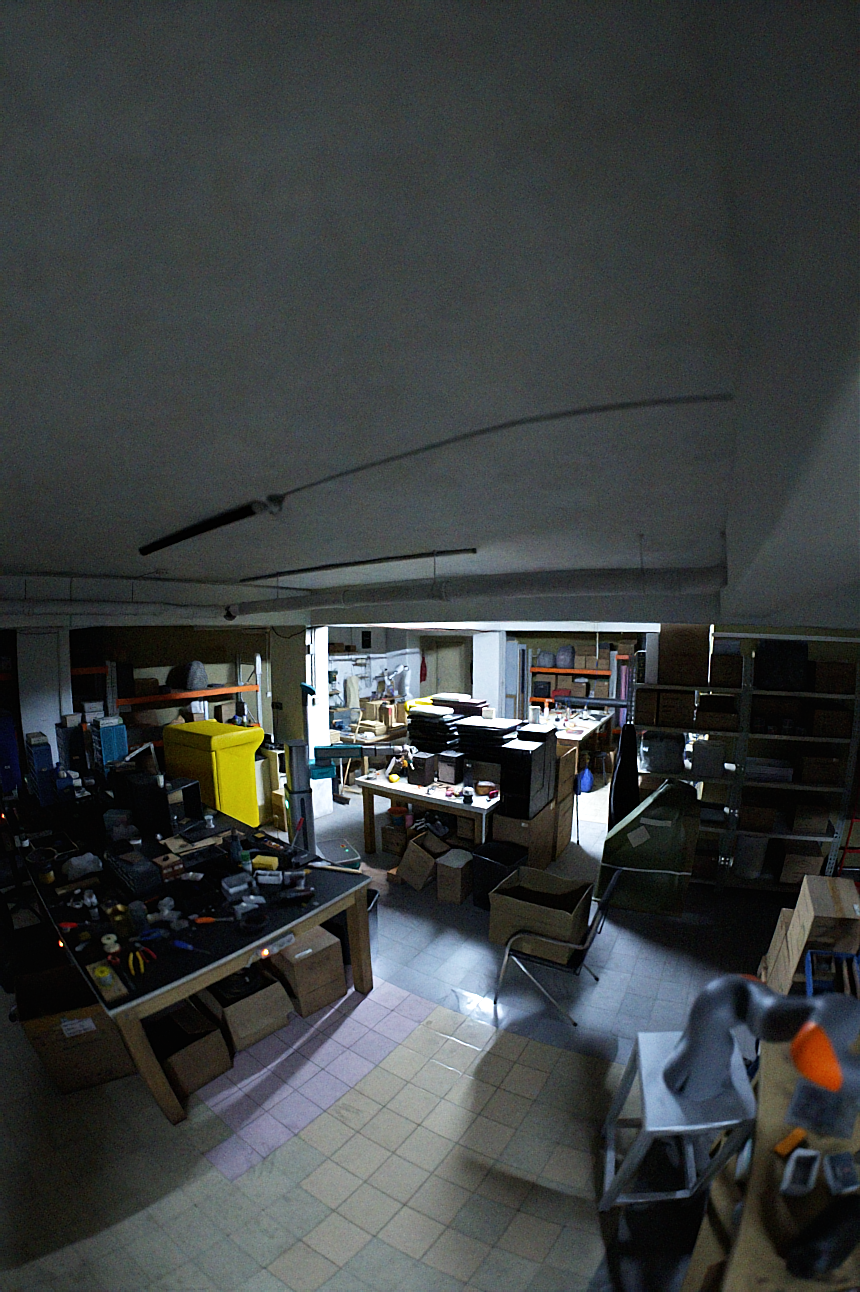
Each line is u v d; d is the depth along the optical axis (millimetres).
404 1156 1278
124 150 196
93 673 4759
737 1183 766
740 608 2084
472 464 1331
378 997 2403
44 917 2076
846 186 77
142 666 5898
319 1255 729
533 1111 1521
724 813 3399
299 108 210
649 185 297
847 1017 572
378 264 484
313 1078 1711
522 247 444
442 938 3062
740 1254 311
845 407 211
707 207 305
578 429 1037
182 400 809
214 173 274
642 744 3730
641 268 450
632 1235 754
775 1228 341
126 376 663
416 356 740
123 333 531
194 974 1459
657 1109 913
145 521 1741
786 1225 334
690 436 986
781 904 2929
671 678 3531
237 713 7251
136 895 1924
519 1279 640
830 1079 492
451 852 3737
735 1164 860
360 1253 763
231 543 2382
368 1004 2333
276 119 219
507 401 917
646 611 3238
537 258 464
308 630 5135
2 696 4130
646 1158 1132
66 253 312
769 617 2746
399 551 2838
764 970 2098
